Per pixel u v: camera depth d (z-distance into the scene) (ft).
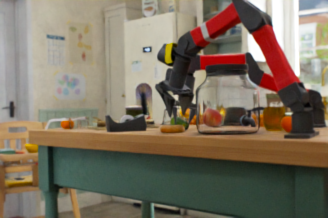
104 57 15.607
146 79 13.979
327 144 3.615
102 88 15.530
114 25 15.221
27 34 13.325
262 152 4.014
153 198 5.181
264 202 4.209
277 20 13.573
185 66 4.966
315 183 3.775
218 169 4.555
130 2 16.558
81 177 6.085
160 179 5.100
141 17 15.366
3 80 13.401
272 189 4.150
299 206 3.877
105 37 15.508
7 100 13.443
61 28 14.286
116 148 5.331
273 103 12.588
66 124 6.553
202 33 4.775
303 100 4.202
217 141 4.342
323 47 13.171
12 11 13.585
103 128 6.166
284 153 3.870
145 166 5.257
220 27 4.663
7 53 13.454
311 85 12.764
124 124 5.632
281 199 4.091
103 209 14.423
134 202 14.833
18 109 13.623
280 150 3.895
